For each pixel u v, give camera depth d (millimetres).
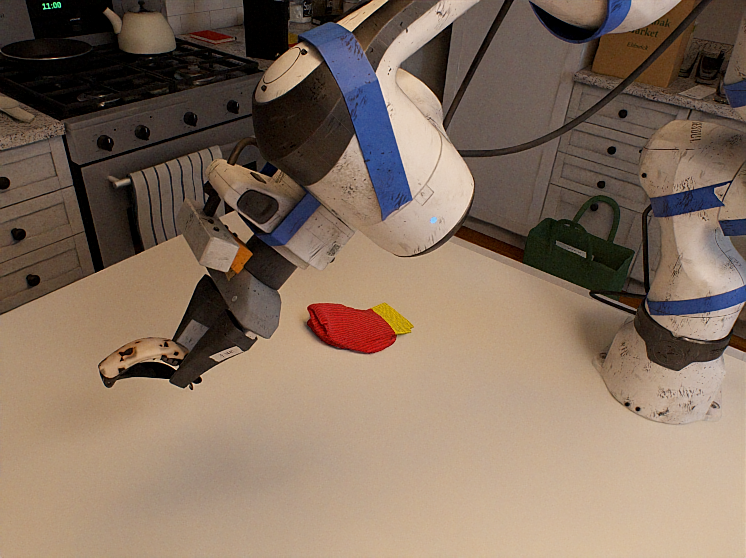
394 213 414
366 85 356
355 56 357
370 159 381
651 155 731
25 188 1604
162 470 715
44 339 892
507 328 987
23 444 733
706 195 686
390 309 994
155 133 1806
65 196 1703
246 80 2011
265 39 2196
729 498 734
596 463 766
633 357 837
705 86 2328
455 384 869
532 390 869
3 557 615
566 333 986
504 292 1074
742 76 596
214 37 2403
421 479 728
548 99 2534
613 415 838
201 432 766
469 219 3127
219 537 648
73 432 753
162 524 657
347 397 834
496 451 771
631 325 855
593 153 2504
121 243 1855
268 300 503
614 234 2508
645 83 2306
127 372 509
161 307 974
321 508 686
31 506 664
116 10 2147
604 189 2548
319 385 850
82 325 924
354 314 961
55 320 930
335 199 410
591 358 937
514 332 979
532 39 2469
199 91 1880
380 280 1080
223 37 2412
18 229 1605
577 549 664
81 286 1007
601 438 801
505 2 503
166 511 670
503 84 2630
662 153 719
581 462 765
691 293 739
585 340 974
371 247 1173
